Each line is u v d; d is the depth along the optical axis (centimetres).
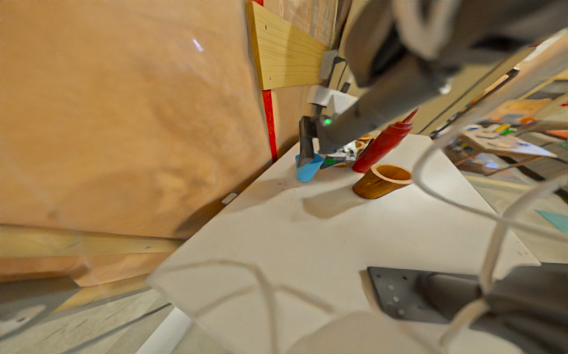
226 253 20.5
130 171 17.9
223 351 57.2
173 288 17.2
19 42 9.4
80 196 15.0
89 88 12.4
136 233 22.6
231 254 20.4
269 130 44.9
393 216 25.8
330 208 27.4
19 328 12.8
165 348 57.6
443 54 6.7
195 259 19.9
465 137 159.3
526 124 174.1
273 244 21.6
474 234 22.8
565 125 155.9
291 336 14.0
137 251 24.0
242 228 23.9
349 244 21.5
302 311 15.4
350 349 13.3
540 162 147.7
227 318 15.0
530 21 5.3
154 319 64.8
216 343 58.9
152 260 28.1
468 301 12.3
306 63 43.6
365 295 16.5
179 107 19.4
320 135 18.0
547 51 222.8
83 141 13.6
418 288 16.4
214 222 24.9
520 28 5.7
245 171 43.5
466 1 5.6
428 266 19.0
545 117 264.5
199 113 22.6
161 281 17.7
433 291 15.2
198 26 17.9
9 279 13.4
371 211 26.7
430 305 15.2
